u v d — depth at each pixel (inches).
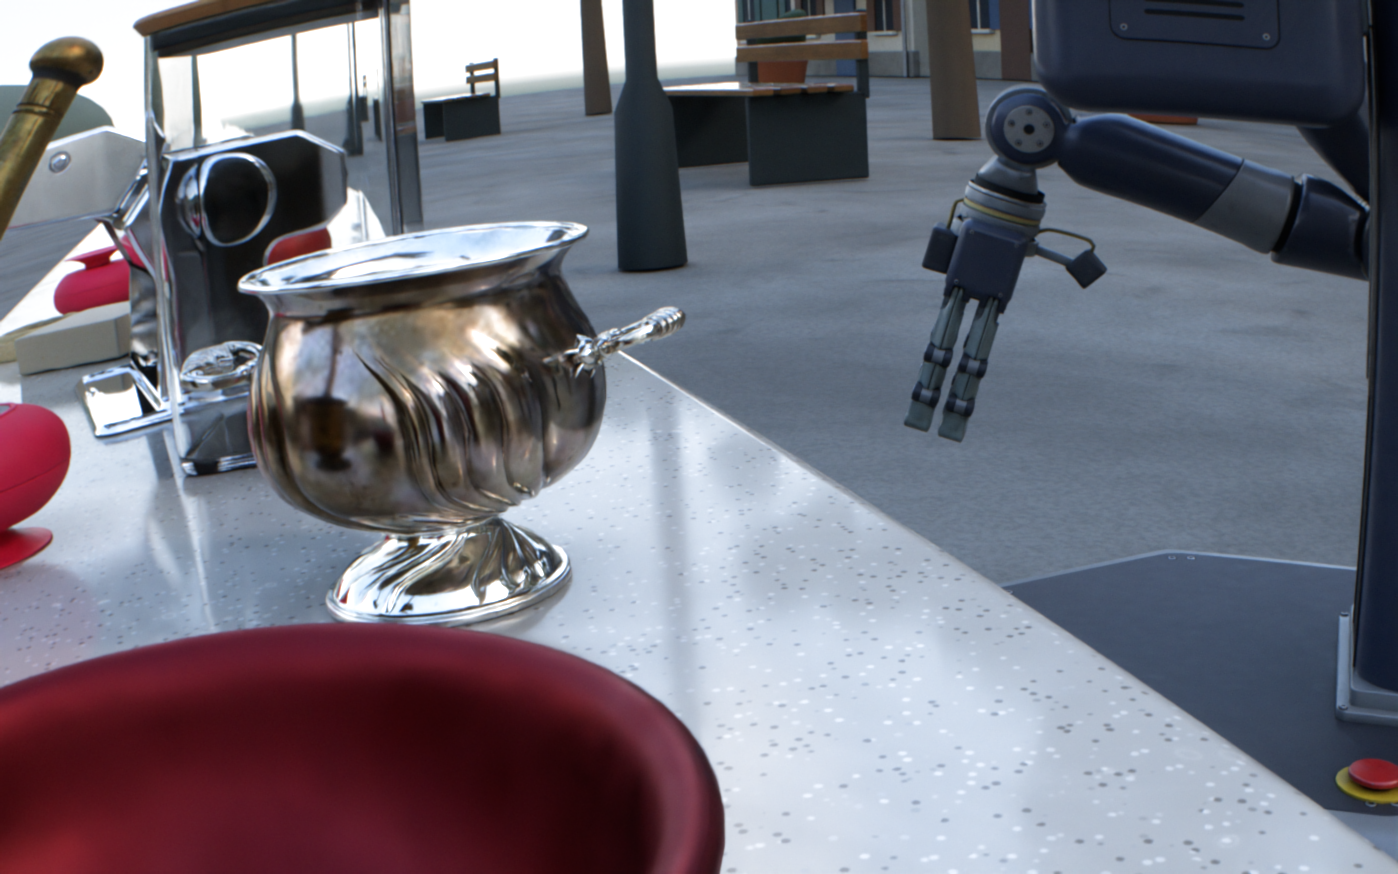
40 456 19.19
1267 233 43.83
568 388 15.21
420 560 16.26
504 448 14.93
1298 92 29.56
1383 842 33.68
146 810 10.08
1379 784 34.82
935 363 47.14
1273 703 39.59
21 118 10.99
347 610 16.27
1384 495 36.33
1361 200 44.05
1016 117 42.93
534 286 14.88
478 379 14.47
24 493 19.11
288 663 10.00
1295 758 36.83
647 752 8.27
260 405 14.82
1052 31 30.55
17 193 11.32
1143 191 43.90
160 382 27.06
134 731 9.95
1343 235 43.20
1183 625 44.40
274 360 14.67
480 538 16.44
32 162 11.28
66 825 9.85
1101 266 45.78
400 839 10.08
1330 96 29.43
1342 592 46.65
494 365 14.52
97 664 9.84
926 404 47.95
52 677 9.71
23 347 34.88
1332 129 41.53
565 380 15.15
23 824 9.67
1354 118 41.06
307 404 14.38
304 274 16.01
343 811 10.19
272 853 10.23
